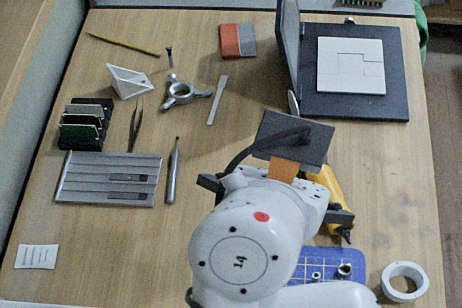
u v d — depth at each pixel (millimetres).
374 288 923
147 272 943
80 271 946
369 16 1250
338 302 451
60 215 1001
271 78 1156
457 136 2208
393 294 882
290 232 448
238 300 454
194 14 1260
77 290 929
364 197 1010
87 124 1070
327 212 636
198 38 1220
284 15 981
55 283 935
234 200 479
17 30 519
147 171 1039
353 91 1109
